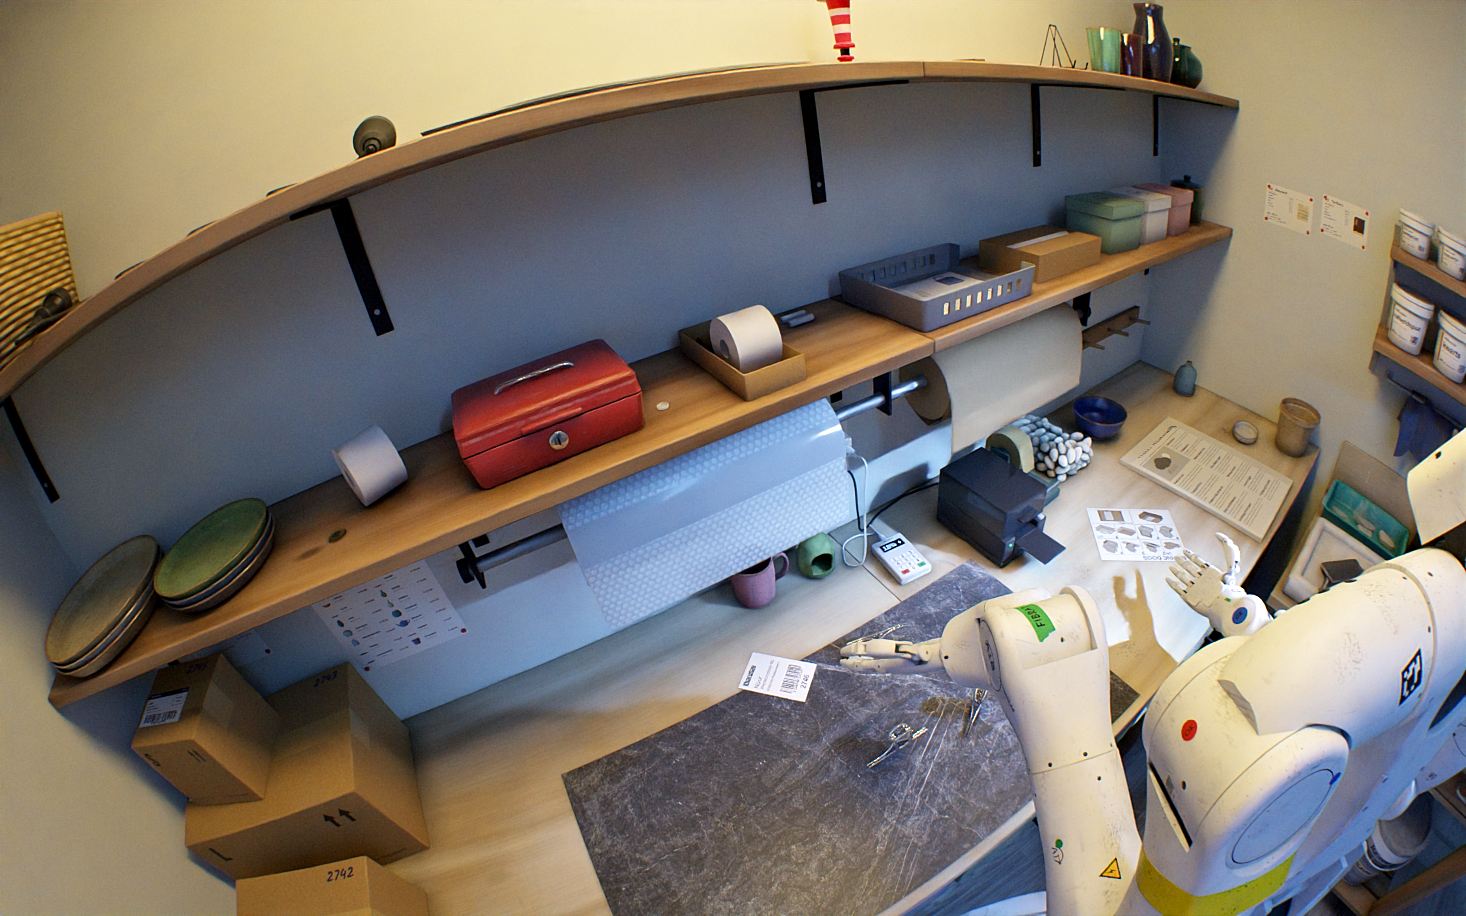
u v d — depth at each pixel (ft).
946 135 2.931
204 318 1.757
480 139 1.352
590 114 1.447
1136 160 3.831
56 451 1.518
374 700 2.676
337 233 1.905
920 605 3.208
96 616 1.485
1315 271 2.974
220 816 1.741
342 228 1.891
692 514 2.416
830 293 3.069
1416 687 0.382
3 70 0.633
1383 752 0.501
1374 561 2.441
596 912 2.015
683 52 2.171
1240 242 3.600
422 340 2.253
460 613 2.913
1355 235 2.458
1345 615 0.518
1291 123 2.612
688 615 3.479
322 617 2.533
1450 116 1.037
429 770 2.708
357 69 1.655
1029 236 3.097
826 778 2.435
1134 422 4.265
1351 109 1.974
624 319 2.629
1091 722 1.196
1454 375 1.633
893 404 3.665
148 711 1.675
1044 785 1.188
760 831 2.265
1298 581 2.649
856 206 2.894
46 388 1.403
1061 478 3.792
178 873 1.458
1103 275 2.858
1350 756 0.630
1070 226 3.372
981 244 3.115
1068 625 1.350
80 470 1.624
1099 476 3.811
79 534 1.696
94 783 1.235
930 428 3.945
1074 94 3.217
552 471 2.018
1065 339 3.206
